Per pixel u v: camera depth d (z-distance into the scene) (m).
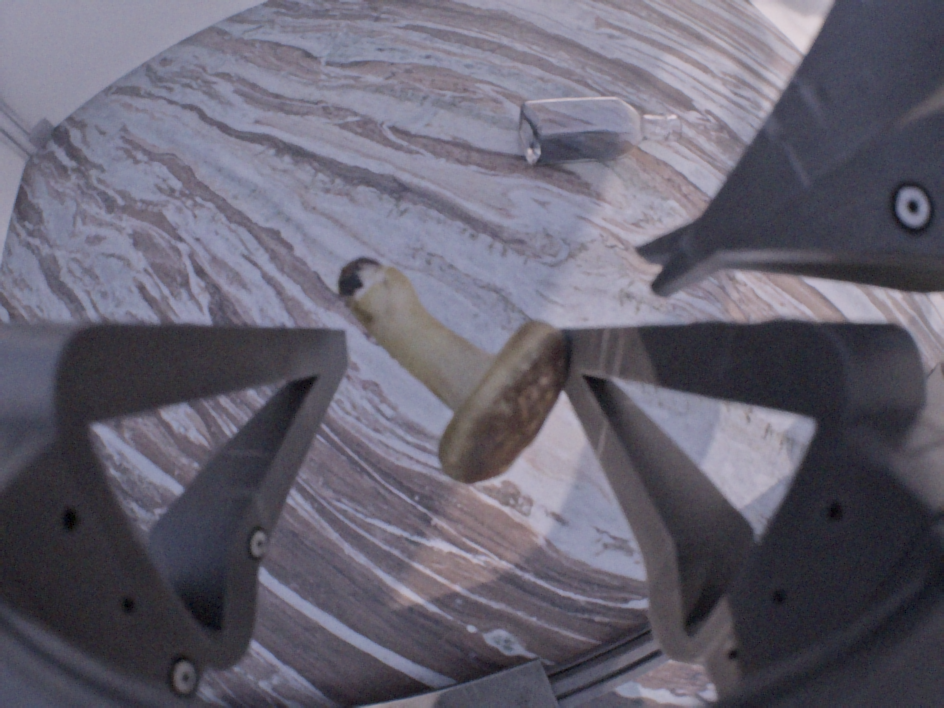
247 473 0.060
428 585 0.279
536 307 0.326
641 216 0.347
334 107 0.377
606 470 0.073
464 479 0.081
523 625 0.271
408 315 0.092
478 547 0.286
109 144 0.383
